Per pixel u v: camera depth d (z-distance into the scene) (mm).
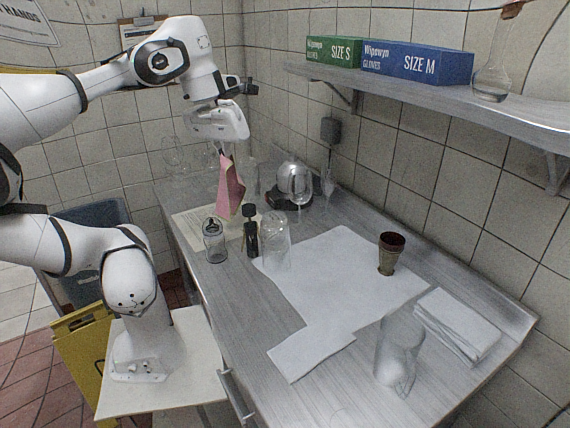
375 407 580
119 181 1588
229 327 744
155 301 712
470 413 889
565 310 597
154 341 775
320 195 1259
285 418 566
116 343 820
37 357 1578
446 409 564
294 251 984
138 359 782
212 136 757
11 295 1956
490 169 679
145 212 1733
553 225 578
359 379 633
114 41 1285
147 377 808
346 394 606
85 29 1209
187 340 927
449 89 540
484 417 846
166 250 1906
